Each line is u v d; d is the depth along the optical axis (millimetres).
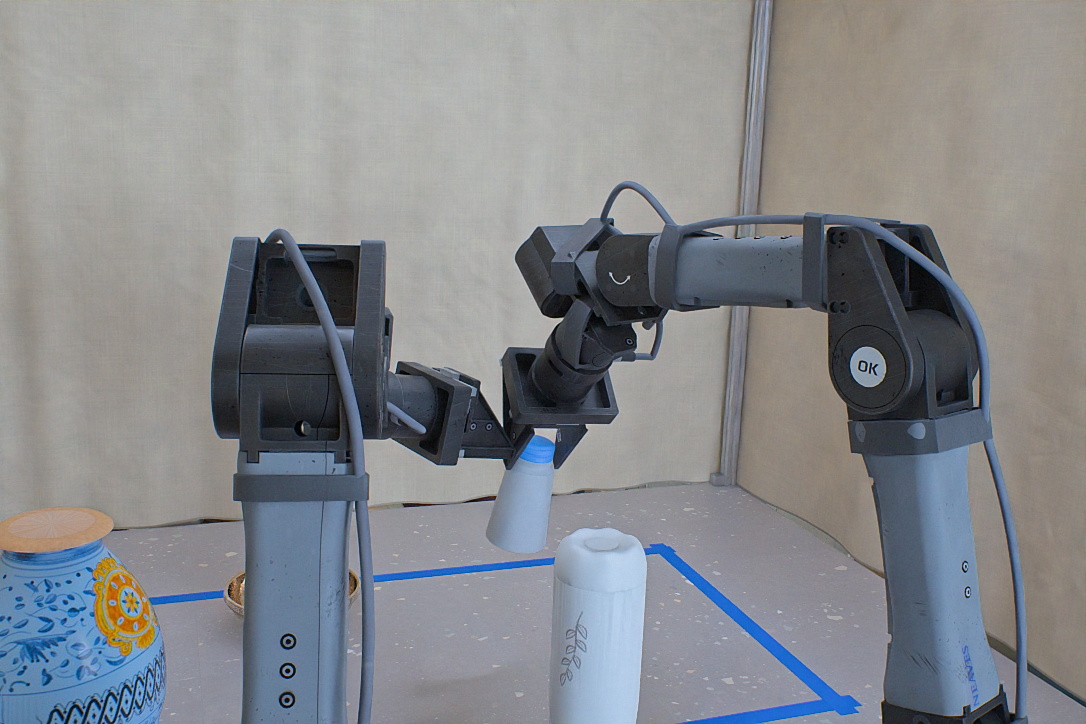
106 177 1377
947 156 1281
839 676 1142
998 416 1220
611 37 1568
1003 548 1227
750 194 1662
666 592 1336
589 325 910
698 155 1656
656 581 1368
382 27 1460
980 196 1226
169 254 1424
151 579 1315
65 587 833
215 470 1508
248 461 555
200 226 1437
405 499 1616
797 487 1618
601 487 1710
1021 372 1191
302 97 1439
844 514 1503
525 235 1581
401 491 1612
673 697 1086
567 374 946
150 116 1380
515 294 1597
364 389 562
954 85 1265
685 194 1666
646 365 1699
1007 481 1217
